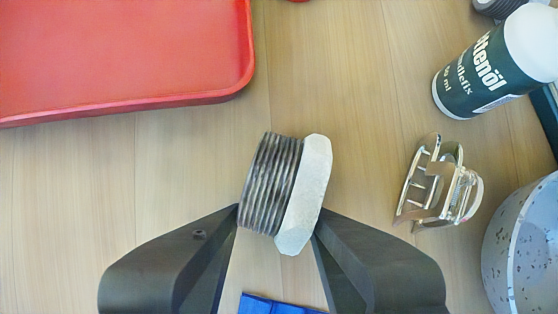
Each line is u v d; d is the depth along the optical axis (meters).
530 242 0.159
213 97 0.138
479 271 0.161
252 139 0.164
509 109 0.178
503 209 0.138
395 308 0.068
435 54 0.180
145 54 0.164
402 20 0.182
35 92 0.156
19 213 0.149
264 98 0.168
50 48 0.161
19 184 0.151
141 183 0.156
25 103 0.155
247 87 0.168
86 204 0.152
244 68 0.154
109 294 0.065
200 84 0.163
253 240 0.156
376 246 0.084
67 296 0.144
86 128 0.158
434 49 0.180
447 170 0.129
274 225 0.118
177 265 0.074
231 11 0.170
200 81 0.164
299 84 0.170
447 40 0.182
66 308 0.143
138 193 0.155
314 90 0.171
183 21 0.168
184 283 0.073
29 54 0.159
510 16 0.112
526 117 0.179
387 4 0.183
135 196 0.155
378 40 0.178
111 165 0.156
